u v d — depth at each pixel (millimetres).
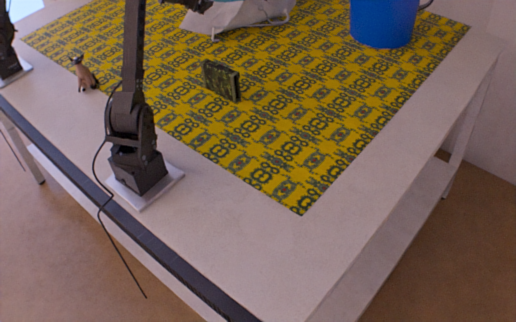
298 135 1022
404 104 1089
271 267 776
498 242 1742
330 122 1049
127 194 905
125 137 882
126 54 804
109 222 1652
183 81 1212
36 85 1271
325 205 870
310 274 761
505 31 1555
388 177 914
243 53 1301
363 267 1454
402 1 1155
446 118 1043
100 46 1410
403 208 1623
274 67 1235
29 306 1641
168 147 1019
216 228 845
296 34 1370
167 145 1025
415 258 1725
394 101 1097
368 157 959
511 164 1913
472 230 1799
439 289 1615
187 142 1026
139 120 844
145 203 884
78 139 1063
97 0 1722
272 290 743
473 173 2036
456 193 1954
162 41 1394
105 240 1876
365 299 1368
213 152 996
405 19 1210
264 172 943
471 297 1575
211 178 940
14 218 1989
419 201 1642
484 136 1934
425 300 1587
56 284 1718
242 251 804
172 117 1098
